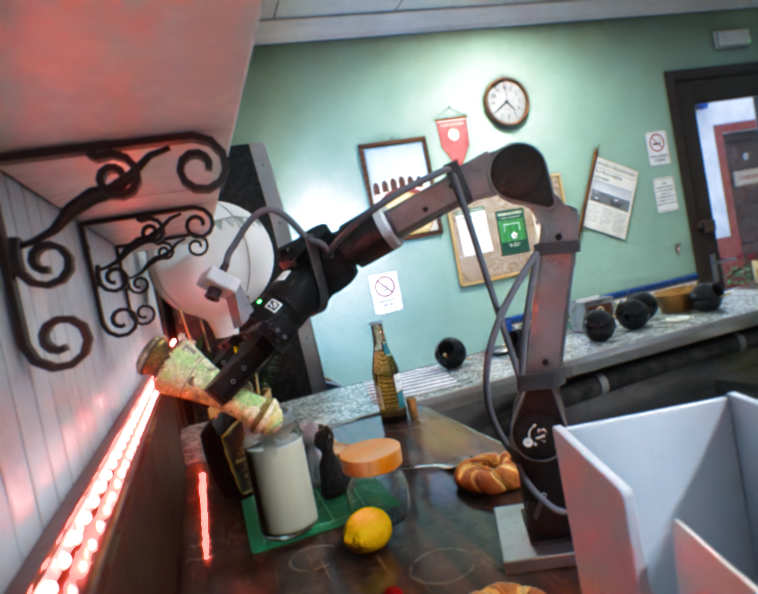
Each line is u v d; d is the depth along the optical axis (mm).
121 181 398
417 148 3081
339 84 2968
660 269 3527
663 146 3535
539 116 3296
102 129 370
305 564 770
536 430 665
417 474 1009
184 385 613
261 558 811
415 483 971
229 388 621
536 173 639
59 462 425
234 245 690
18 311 379
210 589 754
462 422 1628
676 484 410
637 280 3480
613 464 409
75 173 467
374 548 751
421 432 1242
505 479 863
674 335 1716
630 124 3471
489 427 1594
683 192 3579
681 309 2017
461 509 843
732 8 3680
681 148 3558
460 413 1627
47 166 431
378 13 2955
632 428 408
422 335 3090
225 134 438
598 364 1638
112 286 897
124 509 444
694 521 411
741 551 413
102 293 786
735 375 1868
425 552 741
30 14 218
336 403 1643
